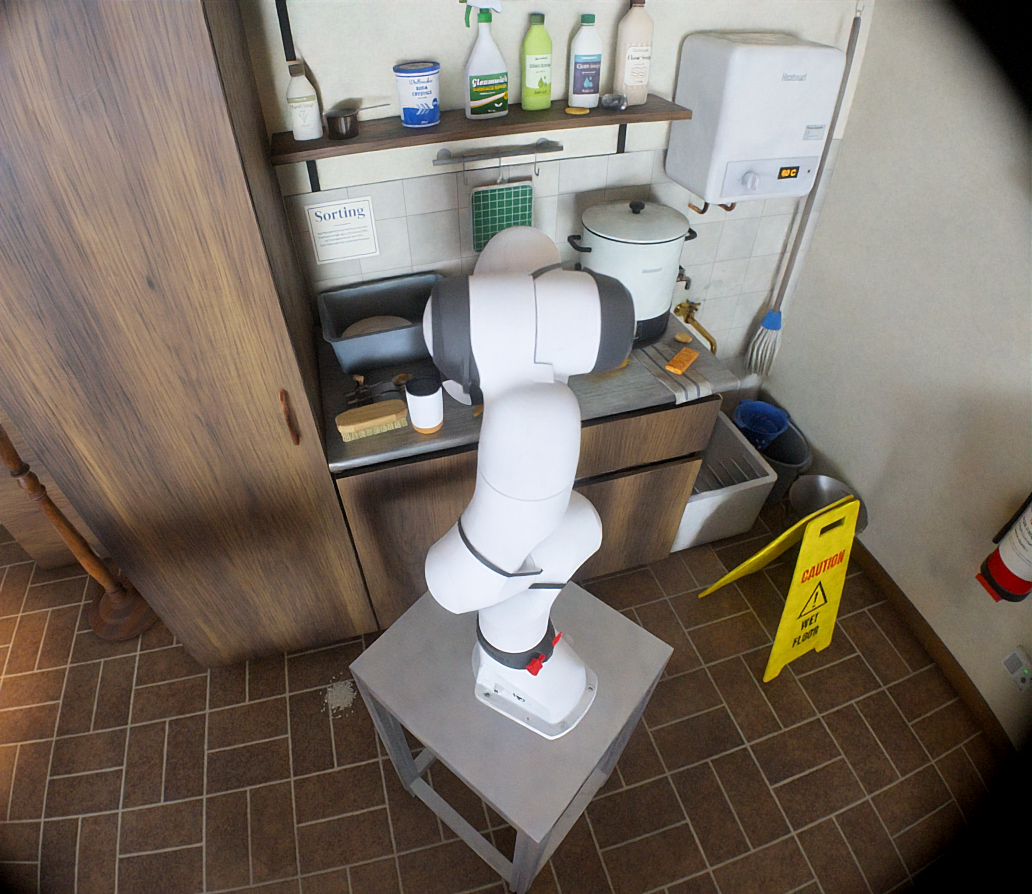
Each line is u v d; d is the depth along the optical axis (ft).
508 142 4.921
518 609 2.641
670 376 4.740
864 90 5.145
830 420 6.714
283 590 5.137
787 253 6.422
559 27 4.375
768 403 7.488
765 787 4.880
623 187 5.417
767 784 4.898
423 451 4.319
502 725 2.980
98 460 3.717
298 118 4.044
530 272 1.831
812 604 5.296
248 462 4.054
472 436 4.353
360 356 4.861
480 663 2.972
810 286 6.596
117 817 4.893
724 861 4.460
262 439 3.949
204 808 4.986
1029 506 4.333
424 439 4.331
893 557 6.055
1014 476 4.459
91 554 5.902
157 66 2.386
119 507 4.031
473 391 2.974
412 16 4.095
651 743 5.285
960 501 5.086
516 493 1.909
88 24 2.189
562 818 4.473
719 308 6.734
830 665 5.692
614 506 5.528
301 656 6.147
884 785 4.732
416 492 4.700
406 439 4.341
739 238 6.127
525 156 5.039
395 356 4.971
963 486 5.029
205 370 3.487
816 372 6.796
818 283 6.457
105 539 4.202
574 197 5.370
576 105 4.463
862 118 5.274
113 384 3.384
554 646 2.938
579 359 1.825
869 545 6.401
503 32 4.315
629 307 1.785
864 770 4.867
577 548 2.420
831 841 4.450
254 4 3.786
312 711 5.688
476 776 2.793
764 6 4.552
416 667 3.247
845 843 4.416
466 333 1.760
